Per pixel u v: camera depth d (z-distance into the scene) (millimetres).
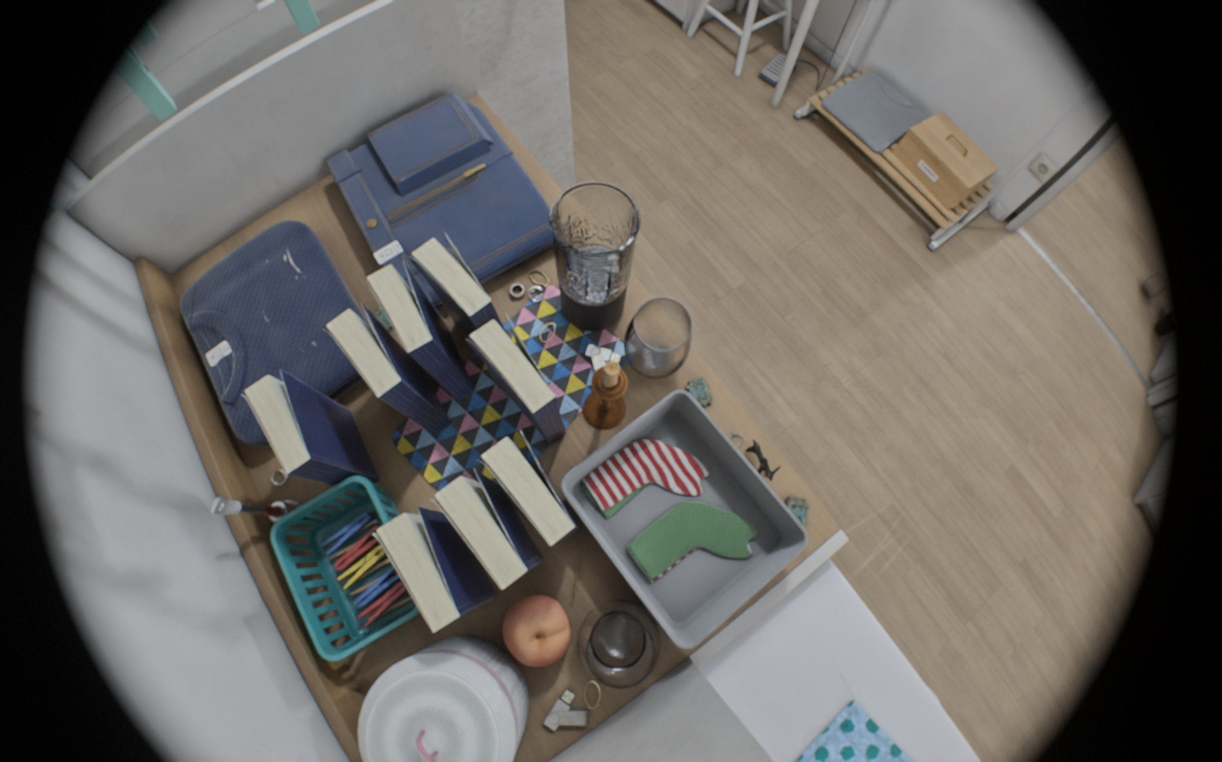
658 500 648
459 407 688
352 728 514
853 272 1749
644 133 1935
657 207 1828
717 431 612
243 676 442
